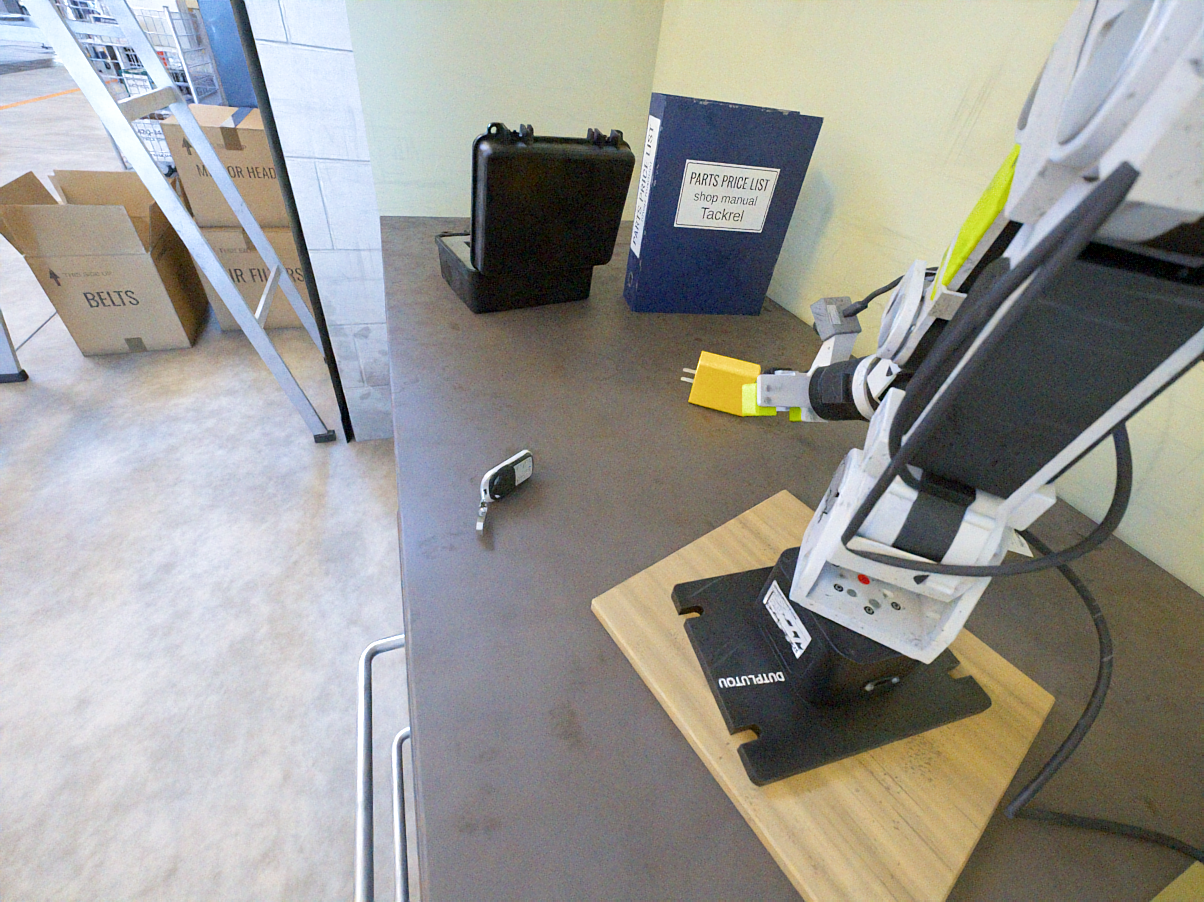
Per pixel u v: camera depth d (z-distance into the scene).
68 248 1.569
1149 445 0.477
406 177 1.178
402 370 0.579
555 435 0.515
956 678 0.336
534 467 0.472
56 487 1.297
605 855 0.249
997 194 0.220
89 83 0.953
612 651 0.335
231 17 1.915
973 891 0.255
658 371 0.647
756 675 0.312
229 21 1.919
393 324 0.665
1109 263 0.155
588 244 0.687
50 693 0.924
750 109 0.639
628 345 0.696
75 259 1.593
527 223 0.615
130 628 1.034
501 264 0.640
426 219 1.049
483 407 0.540
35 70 6.749
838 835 0.258
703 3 1.016
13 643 0.985
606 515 0.434
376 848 0.804
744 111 0.639
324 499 1.369
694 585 0.361
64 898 0.720
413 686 0.303
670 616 0.349
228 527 1.260
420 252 0.891
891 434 0.201
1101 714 0.340
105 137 4.280
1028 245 0.172
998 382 0.192
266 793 0.844
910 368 0.314
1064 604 0.414
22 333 1.828
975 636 0.379
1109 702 0.348
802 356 0.733
